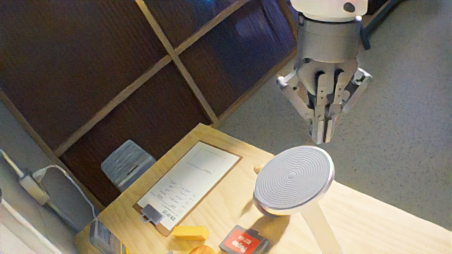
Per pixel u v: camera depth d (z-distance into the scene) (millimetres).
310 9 387
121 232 1058
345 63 445
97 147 2567
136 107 2670
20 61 2148
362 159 1976
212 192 1010
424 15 2729
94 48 2409
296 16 3886
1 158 1093
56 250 768
